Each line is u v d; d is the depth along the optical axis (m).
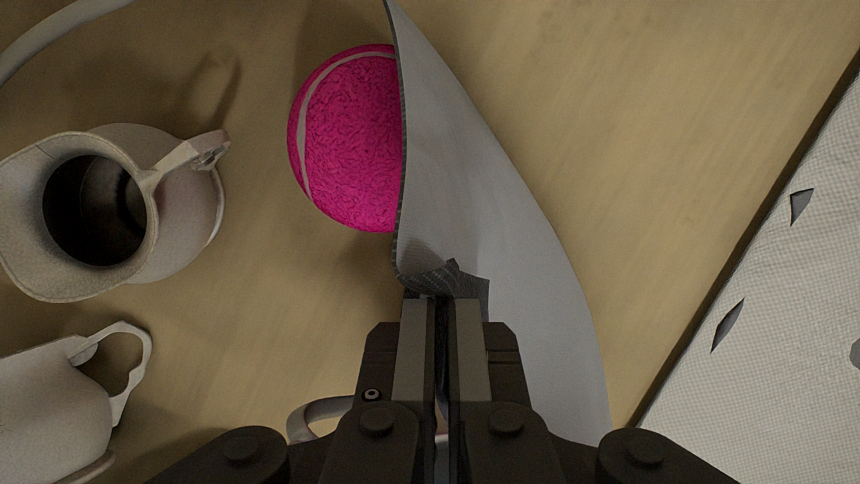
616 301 0.250
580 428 0.175
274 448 0.081
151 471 0.282
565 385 0.181
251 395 0.270
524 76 0.236
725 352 0.245
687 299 0.248
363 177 0.183
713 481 0.074
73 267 0.207
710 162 0.237
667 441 0.081
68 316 0.270
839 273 0.235
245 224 0.255
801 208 0.232
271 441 0.082
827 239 0.233
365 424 0.083
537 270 0.191
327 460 0.079
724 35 0.227
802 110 0.231
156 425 0.277
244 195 0.253
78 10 0.209
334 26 0.237
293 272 0.258
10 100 0.252
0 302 0.271
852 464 0.250
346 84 0.182
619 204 0.243
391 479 0.076
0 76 0.234
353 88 0.181
